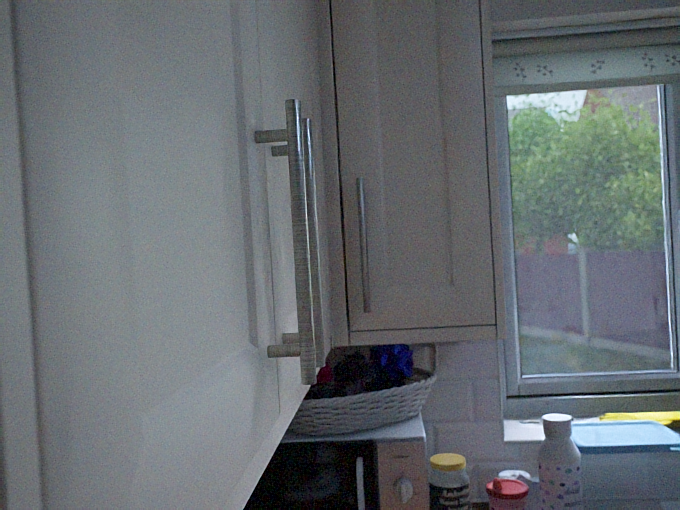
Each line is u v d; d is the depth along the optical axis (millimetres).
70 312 216
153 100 324
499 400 1505
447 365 1512
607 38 1564
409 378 1362
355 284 1204
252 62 560
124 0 294
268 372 554
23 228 191
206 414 365
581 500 1242
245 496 464
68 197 219
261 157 577
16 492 181
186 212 368
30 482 188
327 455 1192
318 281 631
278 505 1210
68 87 224
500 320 1185
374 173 1198
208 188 417
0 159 182
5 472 176
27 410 188
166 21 352
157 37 336
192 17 403
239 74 515
